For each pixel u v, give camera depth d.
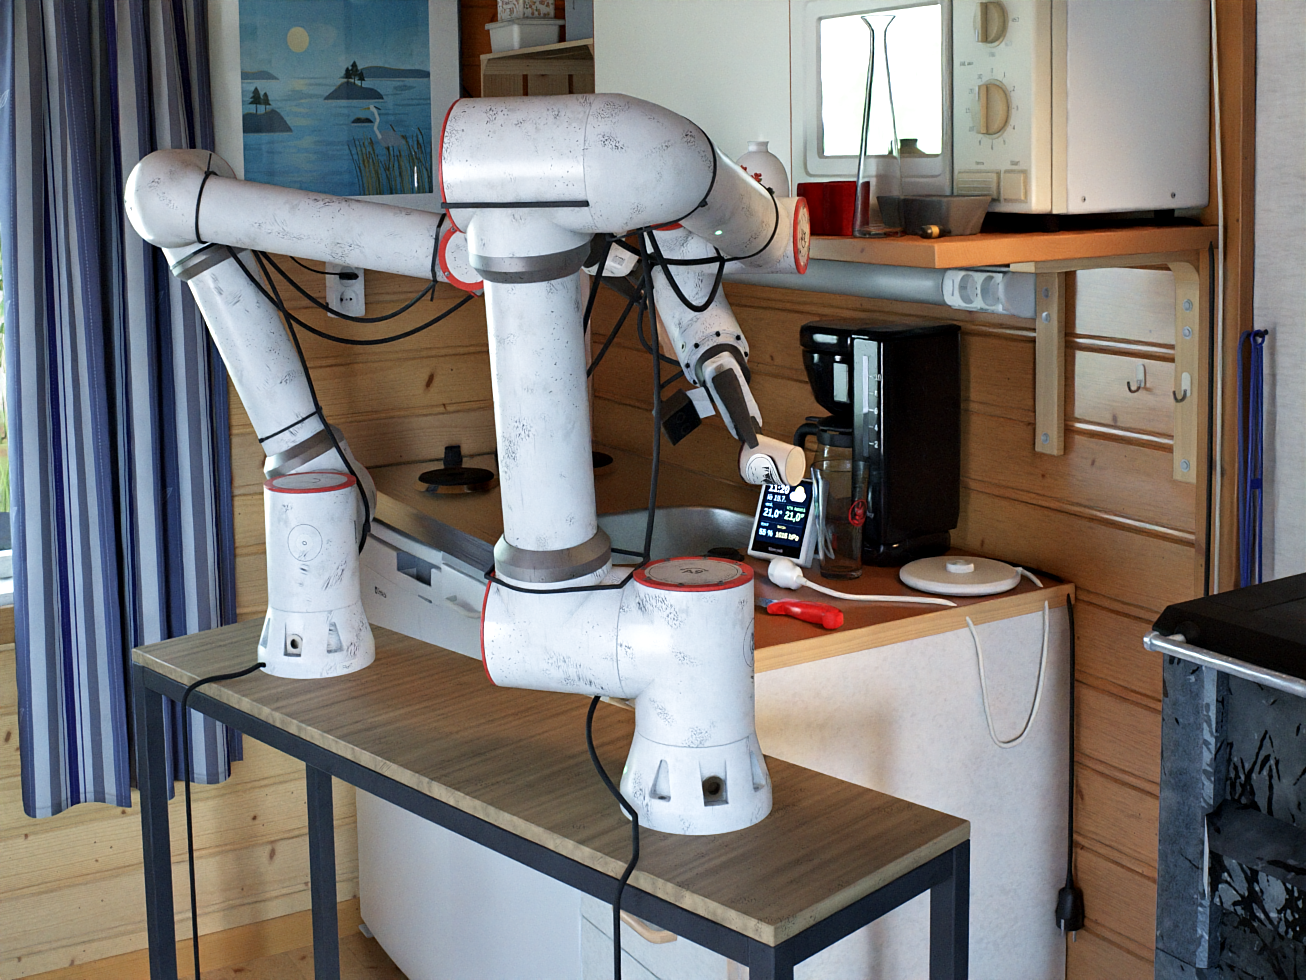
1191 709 1.540
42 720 2.882
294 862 3.261
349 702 1.879
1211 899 1.495
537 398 1.498
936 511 2.404
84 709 2.957
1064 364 2.266
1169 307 2.094
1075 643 2.274
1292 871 1.426
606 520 2.785
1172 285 2.087
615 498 2.906
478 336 3.385
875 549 2.373
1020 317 2.338
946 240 1.797
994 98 1.876
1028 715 2.242
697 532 2.830
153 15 2.936
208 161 1.978
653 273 1.861
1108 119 1.896
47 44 2.855
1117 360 2.178
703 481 3.035
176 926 3.149
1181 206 1.967
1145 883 2.178
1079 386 2.242
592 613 1.530
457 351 3.365
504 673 1.569
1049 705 2.261
